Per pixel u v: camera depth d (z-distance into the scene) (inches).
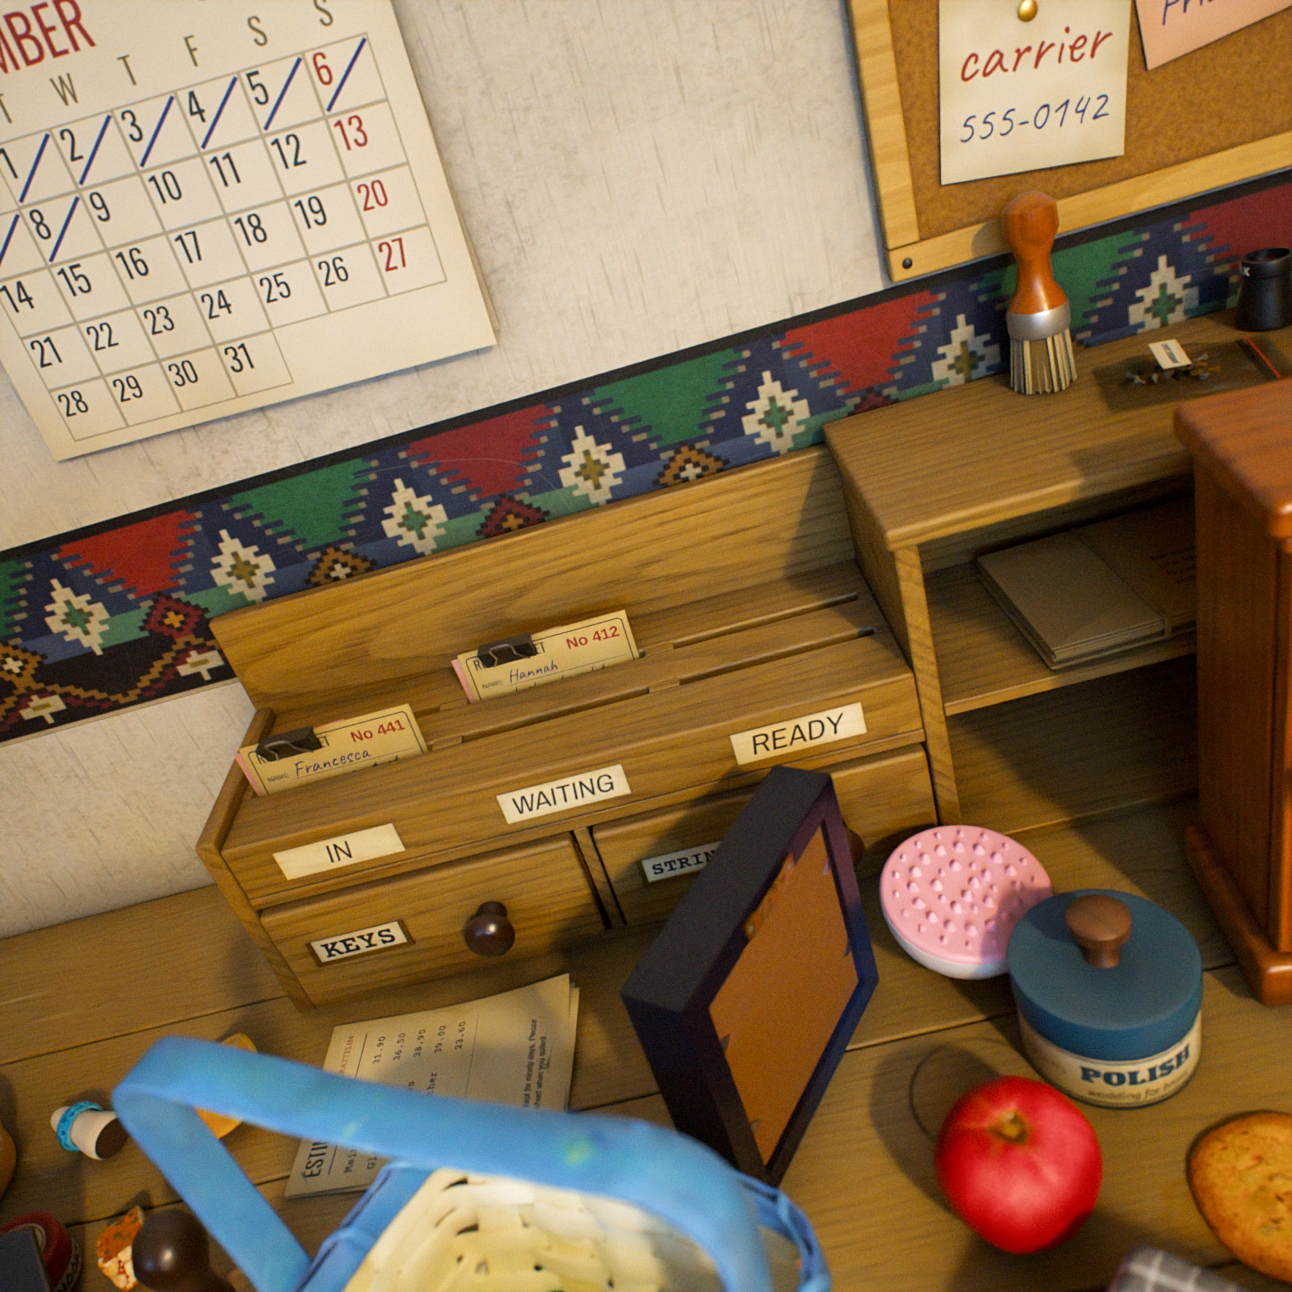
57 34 20.83
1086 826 24.20
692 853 23.79
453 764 23.86
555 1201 16.69
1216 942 20.85
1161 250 24.08
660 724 22.94
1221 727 19.15
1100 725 26.33
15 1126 25.65
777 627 24.87
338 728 24.55
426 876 23.88
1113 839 23.67
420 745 24.80
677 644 25.70
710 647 24.95
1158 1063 17.99
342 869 23.90
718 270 23.86
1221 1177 17.04
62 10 20.64
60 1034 27.95
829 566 26.54
